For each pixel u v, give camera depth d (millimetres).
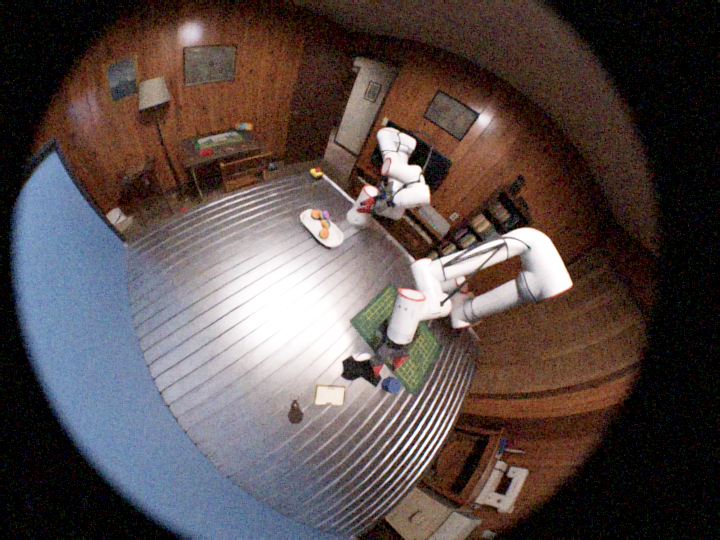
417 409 423
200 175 1628
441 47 646
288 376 407
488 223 1250
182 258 475
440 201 1756
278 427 304
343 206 940
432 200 1831
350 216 857
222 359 365
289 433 295
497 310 371
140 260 382
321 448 285
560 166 494
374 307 635
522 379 531
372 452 296
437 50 710
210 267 512
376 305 643
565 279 151
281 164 2424
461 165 1354
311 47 968
